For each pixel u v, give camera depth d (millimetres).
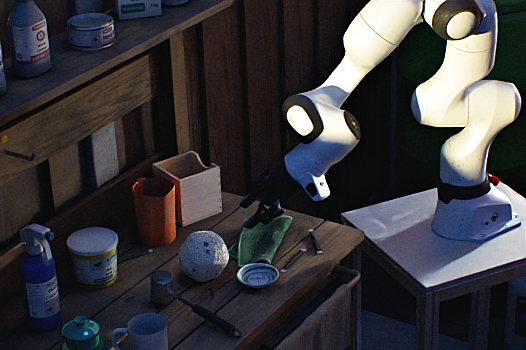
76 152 2957
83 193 3015
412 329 4041
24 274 2620
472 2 2630
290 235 3021
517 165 3829
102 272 2812
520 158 3830
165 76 3082
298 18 3701
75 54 2652
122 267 2911
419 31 3743
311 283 2851
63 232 2905
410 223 3112
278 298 2773
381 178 4458
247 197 2897
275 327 2803
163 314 2729
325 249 2957
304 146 2770
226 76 3438
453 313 4106
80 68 2580
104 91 2916
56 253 2900
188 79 3317
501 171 3819
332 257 2924
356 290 3246
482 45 2760
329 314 2835
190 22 2838
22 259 2632
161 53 3059
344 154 2761
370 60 2689
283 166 2803
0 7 2631
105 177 3039
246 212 3131
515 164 3825
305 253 2943
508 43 3655
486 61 2797
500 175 3831
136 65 2998
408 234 3063
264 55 3584
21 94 2467
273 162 3769
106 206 3024
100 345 2607
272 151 3749
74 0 2803
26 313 2676
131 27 2790
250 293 2794
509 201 3073
